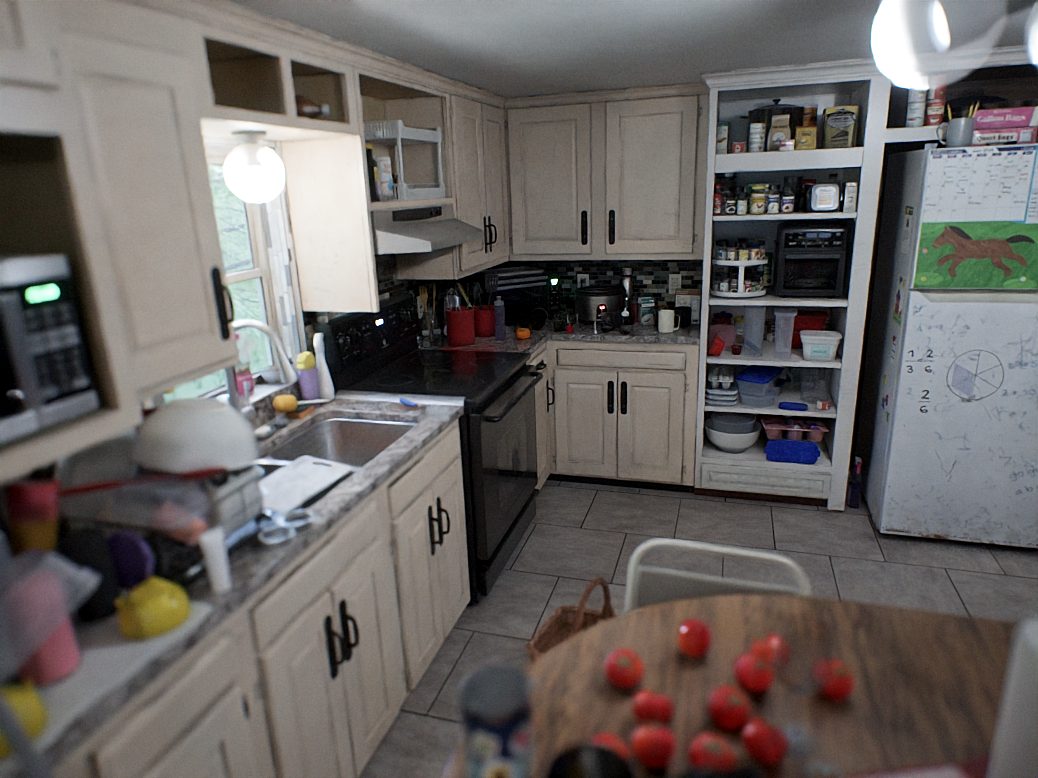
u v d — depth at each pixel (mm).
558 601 2868
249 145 2037
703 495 3767
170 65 1532
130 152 1444
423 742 2165
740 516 3522
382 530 2035
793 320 3408
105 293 1271
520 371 3153
